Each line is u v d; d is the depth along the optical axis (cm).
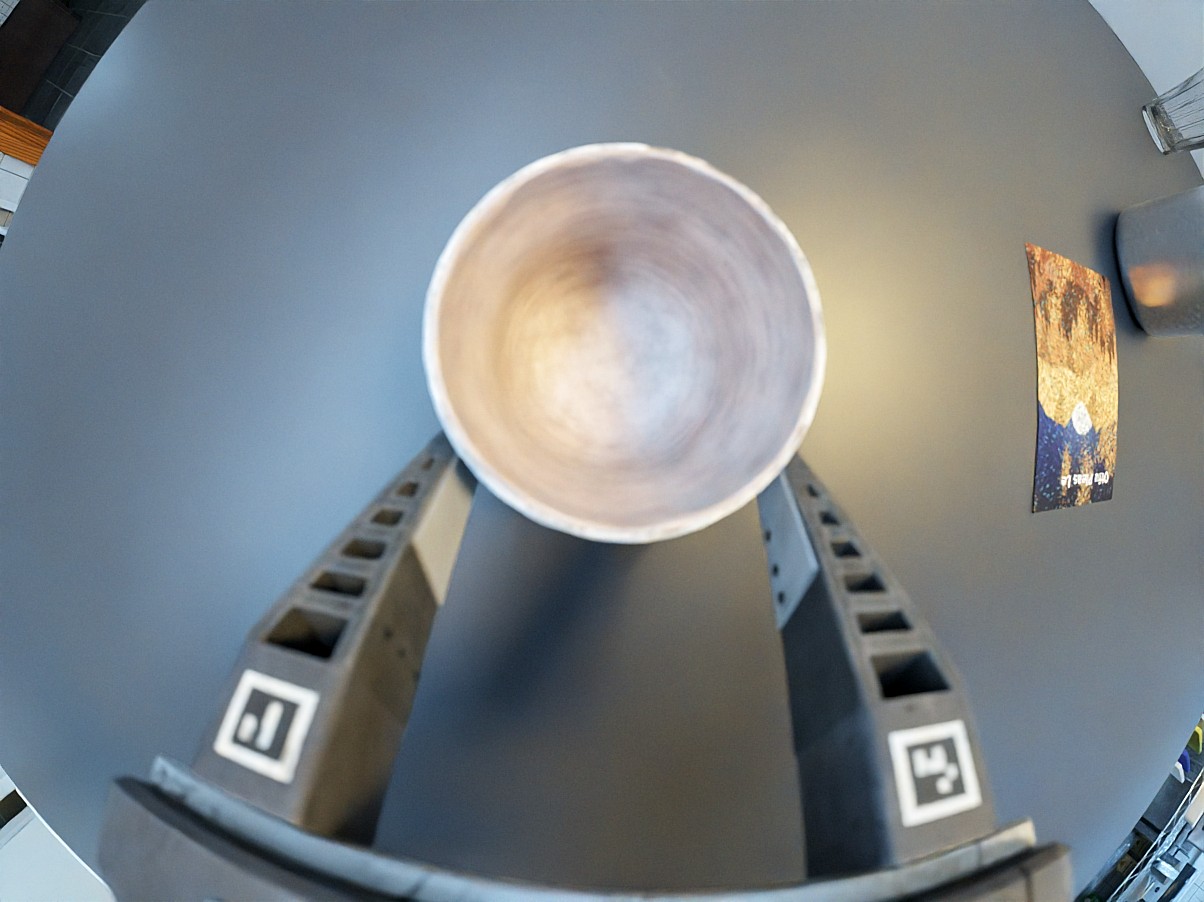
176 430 13.5
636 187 8.9
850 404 14.9
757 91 13.8
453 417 7.9
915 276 14.7
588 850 16.0
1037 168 14.7
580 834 15.8
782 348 9.4
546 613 14.9
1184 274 10.4
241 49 12.1
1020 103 14.4
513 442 10.0
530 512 8.2
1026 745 17.6
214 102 12.4
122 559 13.7
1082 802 20.0
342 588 6.9
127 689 14.2
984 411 15.4
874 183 14.3
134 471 13.5
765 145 14.0
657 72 13.6
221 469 13.8
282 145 12.9
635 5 13.2
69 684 13.9
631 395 13.5
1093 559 16.7
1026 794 18.4
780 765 16.1
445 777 15.3
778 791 16.2
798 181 14.2
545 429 13.0
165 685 14.3
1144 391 16.3
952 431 15.3
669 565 15.0
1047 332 15.3
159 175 12.5
